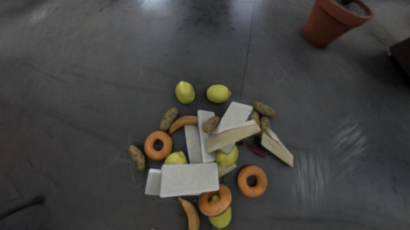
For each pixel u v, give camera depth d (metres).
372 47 0.654
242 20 0.680
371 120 0.441
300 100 0.482
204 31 0.637
